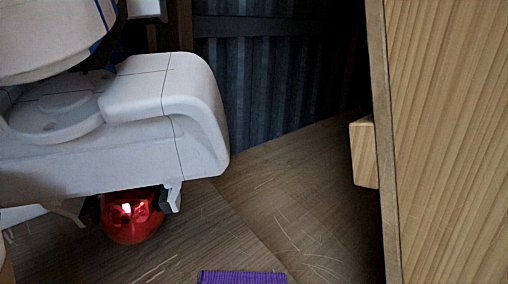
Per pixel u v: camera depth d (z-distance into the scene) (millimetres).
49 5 106
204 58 718
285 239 370
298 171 521
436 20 127
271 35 789
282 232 381
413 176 150
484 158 122
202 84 163
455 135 130
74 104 151
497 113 115
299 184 484
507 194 118
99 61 181
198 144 177
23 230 242
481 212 127
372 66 157
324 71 1134
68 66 129
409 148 149
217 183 465
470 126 124
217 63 736
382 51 151
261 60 864
